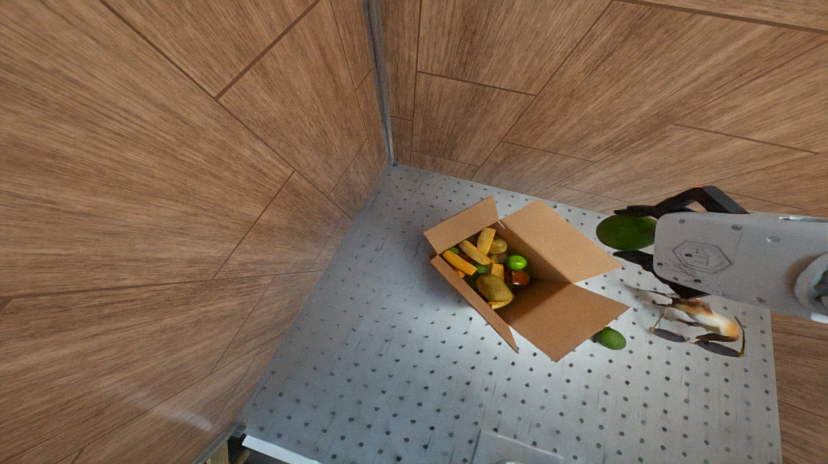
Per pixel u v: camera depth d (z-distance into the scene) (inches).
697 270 7.58
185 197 7.65
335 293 24.46
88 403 7.72
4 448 6.16
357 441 20.02
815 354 20.47
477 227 20.01
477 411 20.82
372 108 18.12
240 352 15.92
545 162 21.00
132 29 4.98
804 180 15.03
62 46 4.29
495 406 20.95
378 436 20.15
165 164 6.69
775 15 8.40
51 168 4.80
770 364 22.23
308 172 13.78
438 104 17.63
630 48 10.64
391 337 22.92
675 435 20.27
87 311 6.52
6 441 6.14
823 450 18.29
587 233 26.89
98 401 8.01
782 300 5.86
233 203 9.61
